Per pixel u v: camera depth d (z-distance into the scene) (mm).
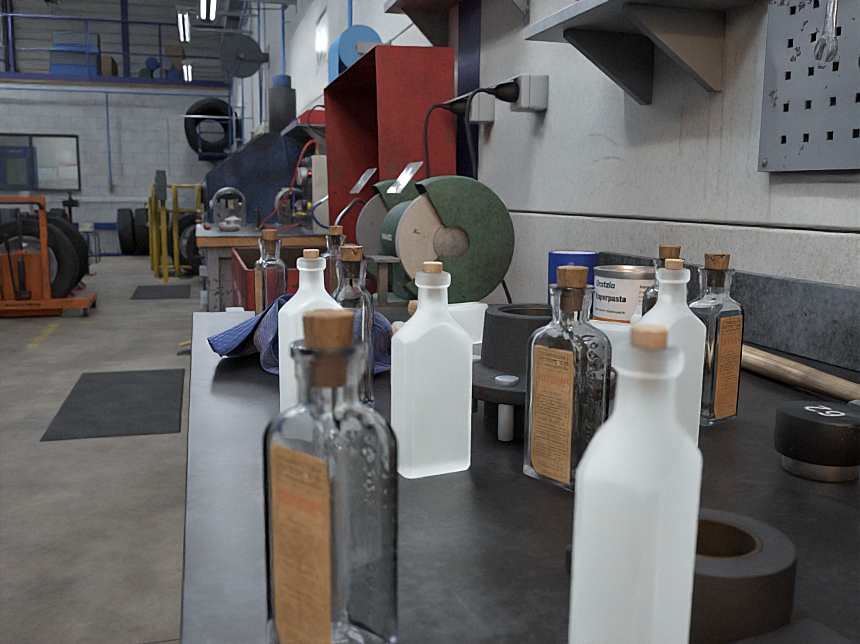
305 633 302
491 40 1935
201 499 479
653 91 1260
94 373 4766
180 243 10577
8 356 5240
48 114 13599
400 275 1625
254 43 7572
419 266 1444
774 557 320
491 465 547
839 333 878
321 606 294
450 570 392
